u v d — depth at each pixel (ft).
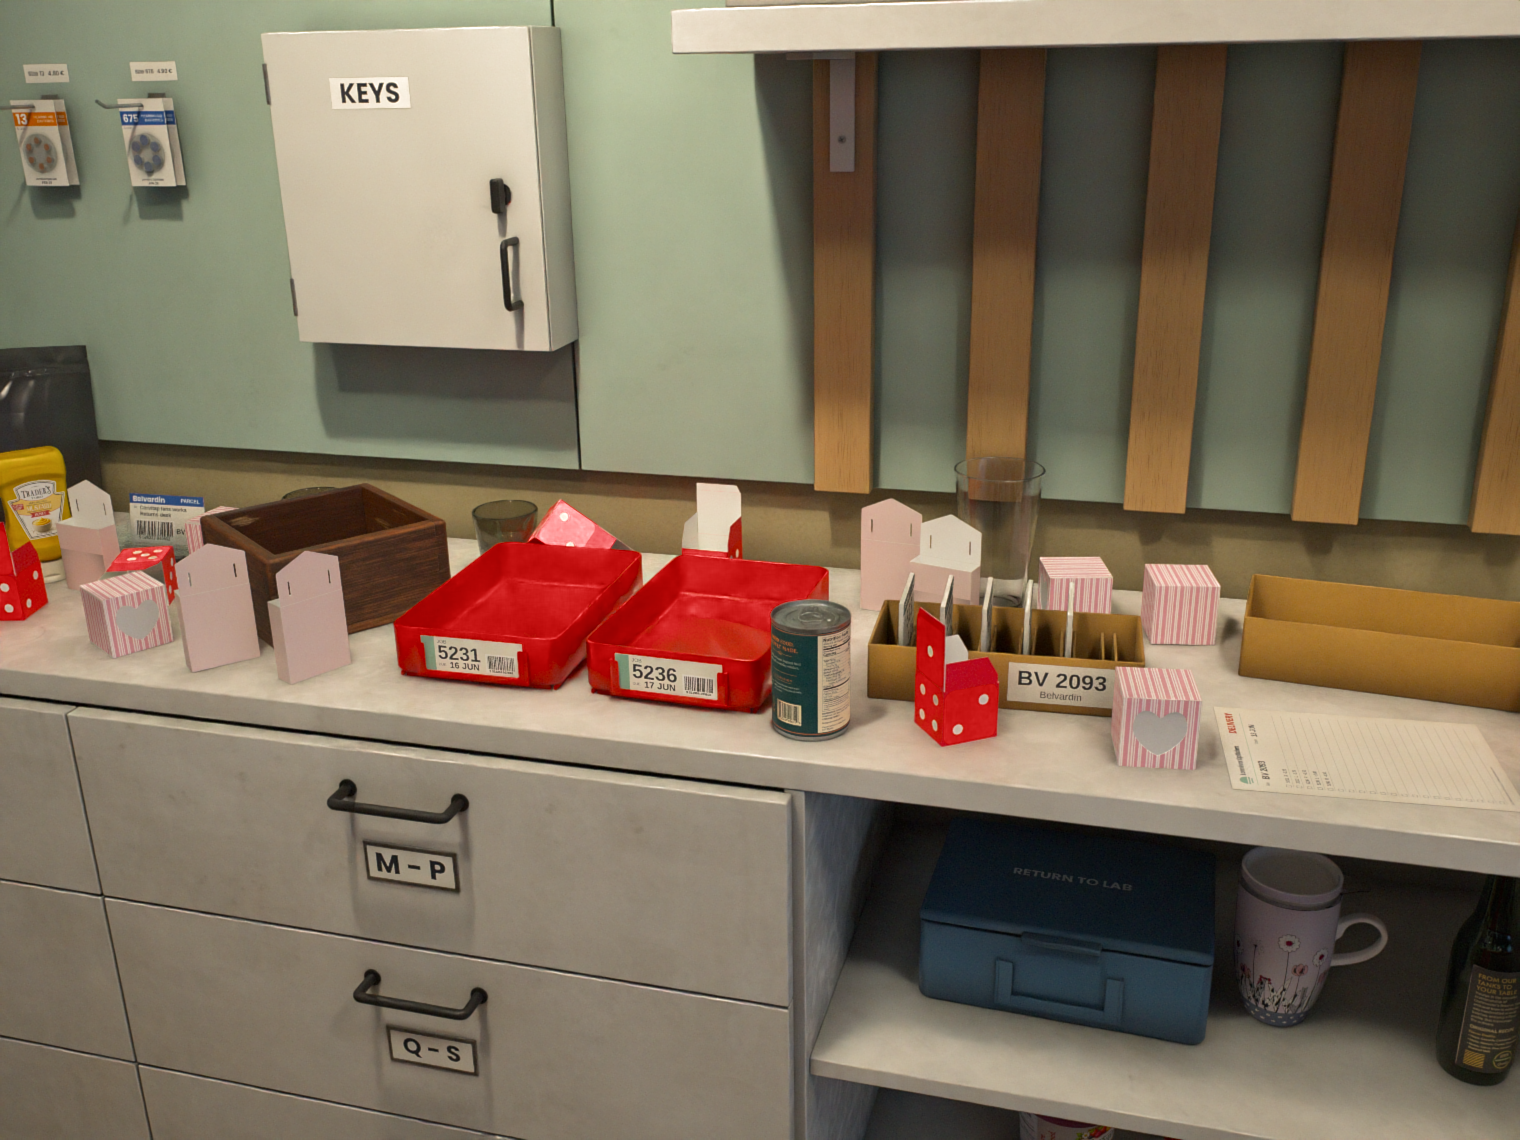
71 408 5.598
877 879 4.977
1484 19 3.301
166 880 4.429
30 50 5.272
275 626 4.207
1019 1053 4.095
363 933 4.275
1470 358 4.271
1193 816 3.471
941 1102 5.406
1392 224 4.137
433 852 4.086
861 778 3.691
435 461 5.466
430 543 4.709
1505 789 3.507
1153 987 4.077
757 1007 3.959
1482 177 4.102
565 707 4.058
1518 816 3.386
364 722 4.080
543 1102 4.303
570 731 3.911
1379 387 4.370
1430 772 3.597
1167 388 4.469
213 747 4.192
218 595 4.318
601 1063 4.187
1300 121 4.184
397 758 4.016
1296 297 4.349
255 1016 4.523
